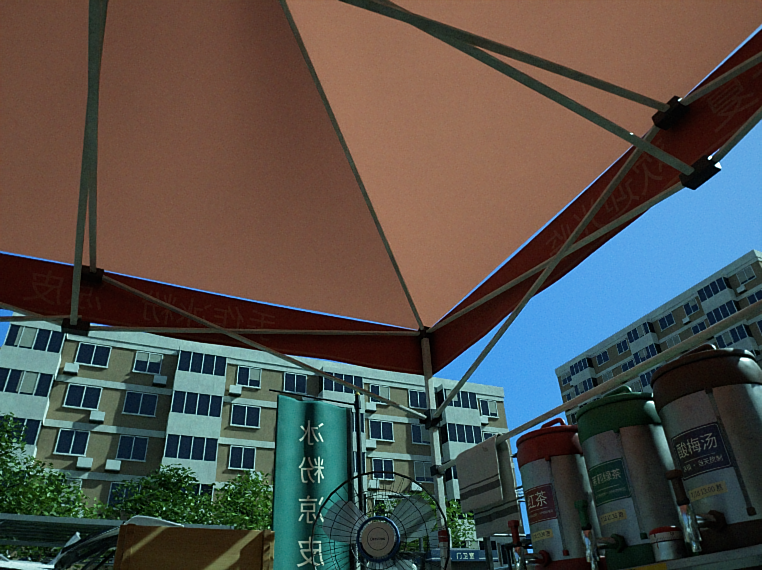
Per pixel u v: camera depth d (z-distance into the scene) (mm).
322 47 1791
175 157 1883
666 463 1167
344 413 2698
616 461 1197
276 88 1856
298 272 2299
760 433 978
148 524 4897
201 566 1593
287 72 1849
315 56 1836
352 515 1758
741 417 997
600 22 1433
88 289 2081
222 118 1845
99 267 2132
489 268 2265
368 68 1751
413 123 1838
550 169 1818
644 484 1148
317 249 2252
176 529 1615
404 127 1862
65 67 1646
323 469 2465
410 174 2000
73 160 1817
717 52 1432
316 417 2574
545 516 1348
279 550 2194
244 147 1918
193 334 2187
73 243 2020
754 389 1027
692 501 1015
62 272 2071
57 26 1590
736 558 884
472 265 2263
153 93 1758
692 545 900
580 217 1862
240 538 1678
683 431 1055
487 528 1962
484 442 1998
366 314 2544
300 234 2188
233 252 2167
